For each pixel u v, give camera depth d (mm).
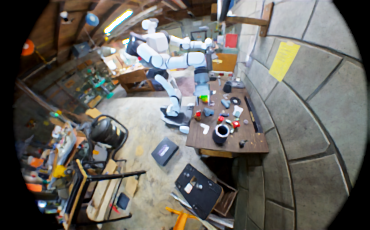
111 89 3345
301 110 174
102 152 958
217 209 459
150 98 2178
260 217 187
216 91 731
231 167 835
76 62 1542
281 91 282
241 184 508
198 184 665
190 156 1072
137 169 980
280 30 197
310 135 127
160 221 517
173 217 557
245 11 442
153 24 414
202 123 523
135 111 1900
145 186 816
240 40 727
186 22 3144
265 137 387
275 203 165
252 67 564
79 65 1588
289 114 233
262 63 423
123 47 3657
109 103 2543
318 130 102
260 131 412
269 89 377
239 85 756
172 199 708
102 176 427
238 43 803
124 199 659
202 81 387
